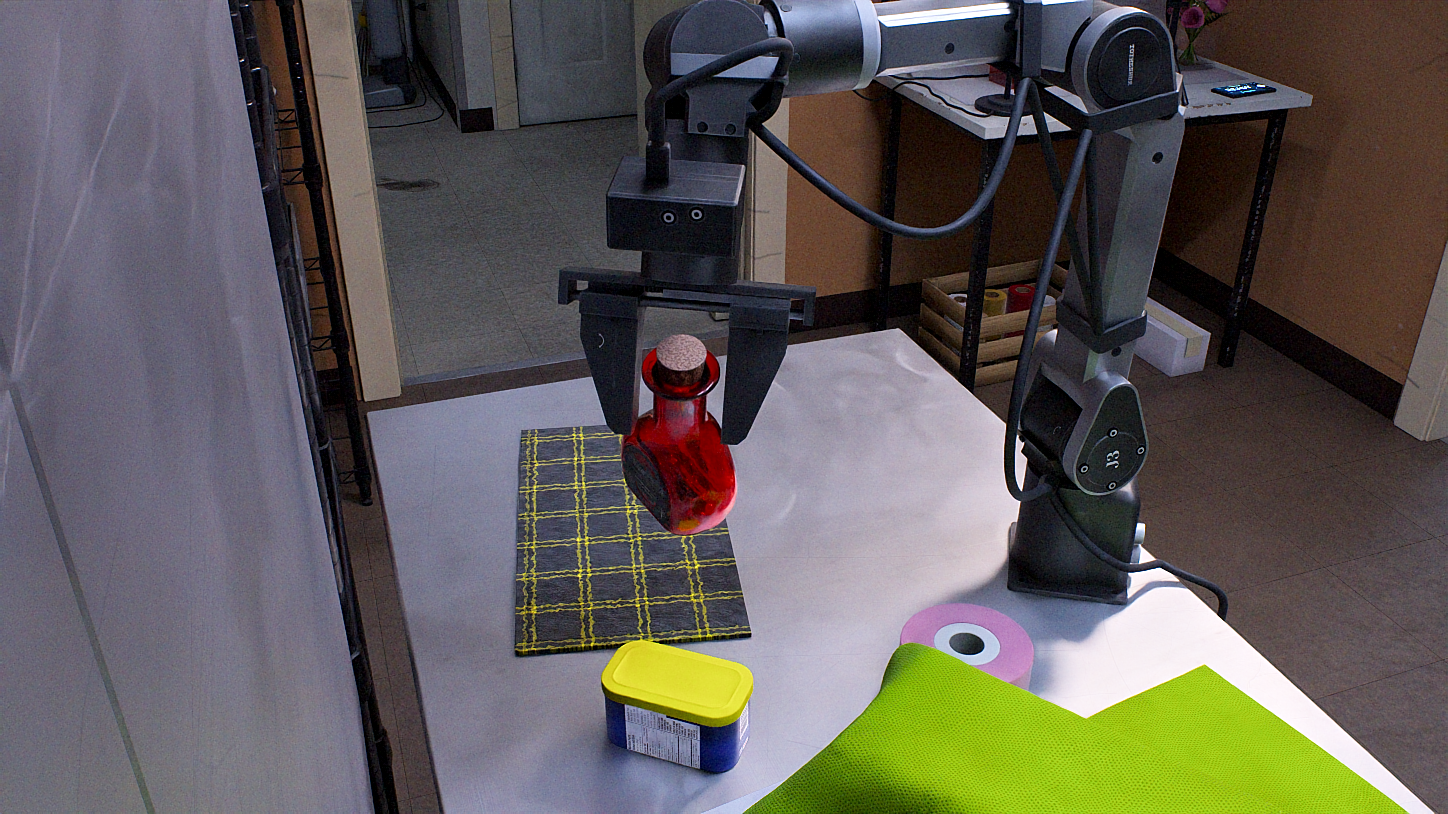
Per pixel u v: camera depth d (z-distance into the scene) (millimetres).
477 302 3601
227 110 484
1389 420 2981
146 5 256
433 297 3634
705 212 603
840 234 3323
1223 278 3481
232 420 299
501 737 796
